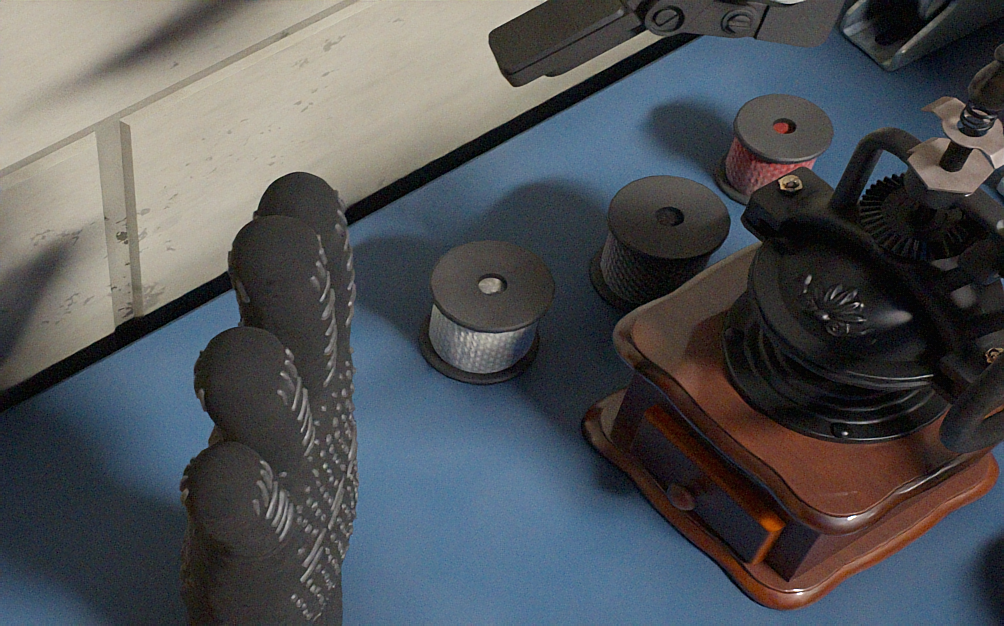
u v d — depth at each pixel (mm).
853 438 871
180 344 1000
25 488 953
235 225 1019
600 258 1036
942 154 767
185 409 980
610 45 628
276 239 650
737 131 1028
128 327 1046
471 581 939
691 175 1072
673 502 923
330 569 778
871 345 825
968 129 748
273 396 640
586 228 1050
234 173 976
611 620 932
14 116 826
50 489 954
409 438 978
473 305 952
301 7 894
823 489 862
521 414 988
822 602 942
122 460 964
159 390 985
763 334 892
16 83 809
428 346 1002
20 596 924
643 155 1077
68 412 976
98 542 940
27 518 945
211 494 634
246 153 968
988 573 955
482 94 1071
